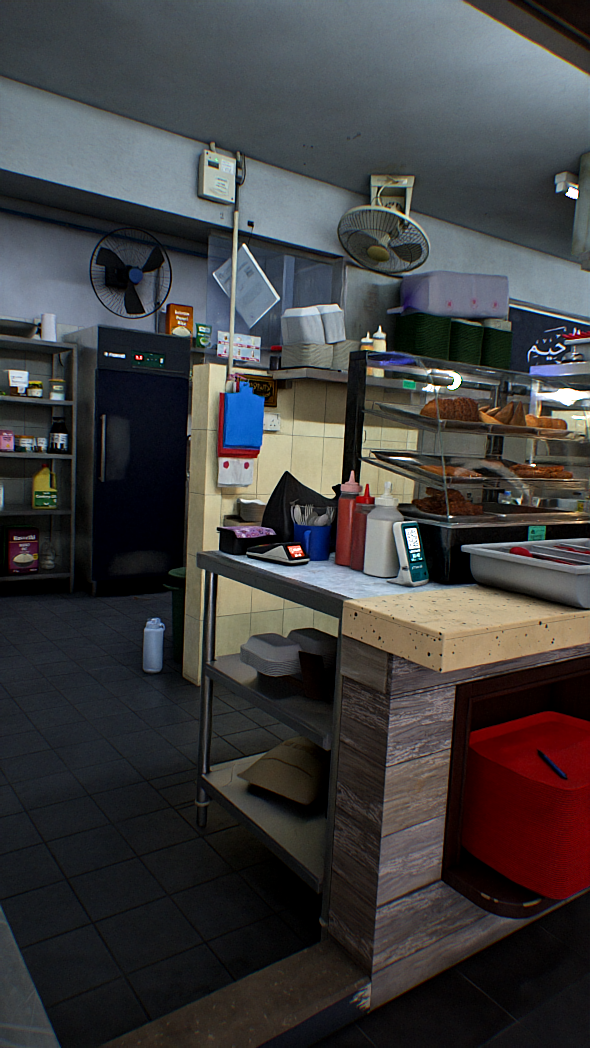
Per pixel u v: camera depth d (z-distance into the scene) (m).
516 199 3.592
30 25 2.291
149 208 3.026
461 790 1.560
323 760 2.079
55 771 2.468
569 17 1.517
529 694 1.901
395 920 1.503
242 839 2.105
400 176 3.352
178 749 2.690
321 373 3.233
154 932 1.695
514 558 1.593
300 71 2.474
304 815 1.931
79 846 2.029
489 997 1.551
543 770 1.539
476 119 2.761
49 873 1.900
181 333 5.768
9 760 2.534
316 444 3.665
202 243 6.007
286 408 3.530
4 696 3.136
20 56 2.481
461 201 3.657
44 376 5.401
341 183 3.491
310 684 1.831
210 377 3.223
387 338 3.879
